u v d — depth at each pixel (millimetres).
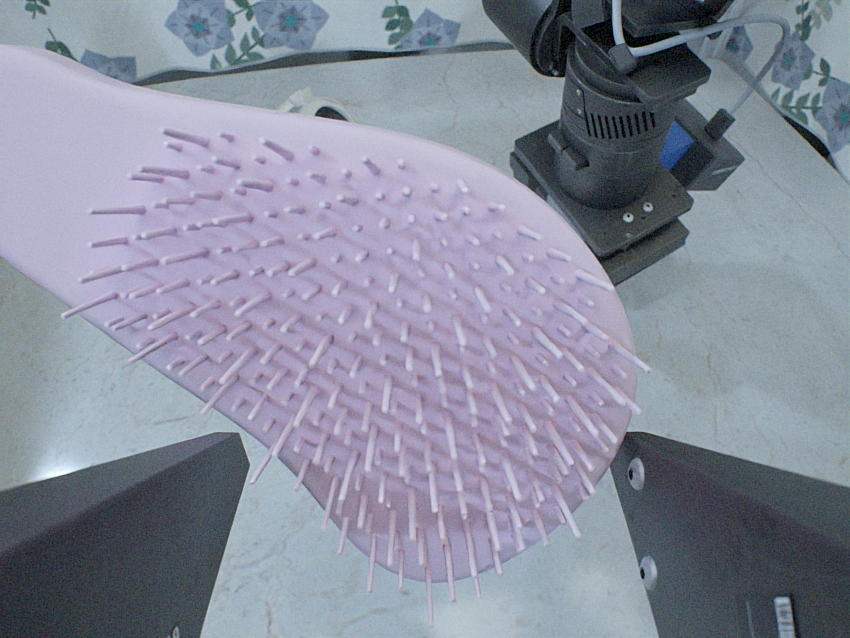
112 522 66
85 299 97
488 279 99
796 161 600
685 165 353
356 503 108
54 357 398
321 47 672
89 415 372
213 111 91
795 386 415
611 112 265
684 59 247
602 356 102
